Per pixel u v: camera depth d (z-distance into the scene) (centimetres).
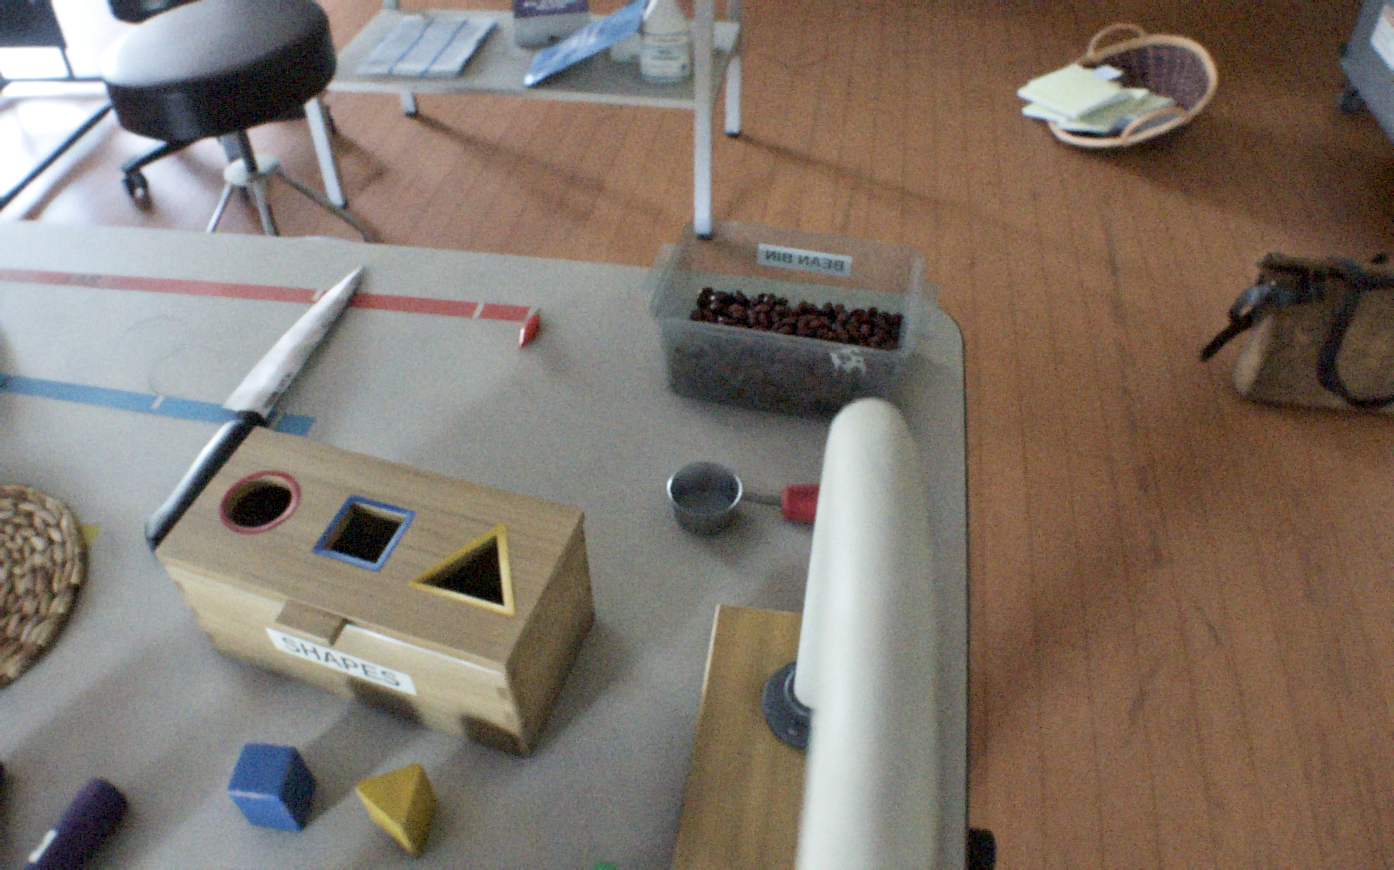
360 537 61.6
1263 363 175.3
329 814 51.5
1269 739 134.7
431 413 72.5
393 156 245.2
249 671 57.6
